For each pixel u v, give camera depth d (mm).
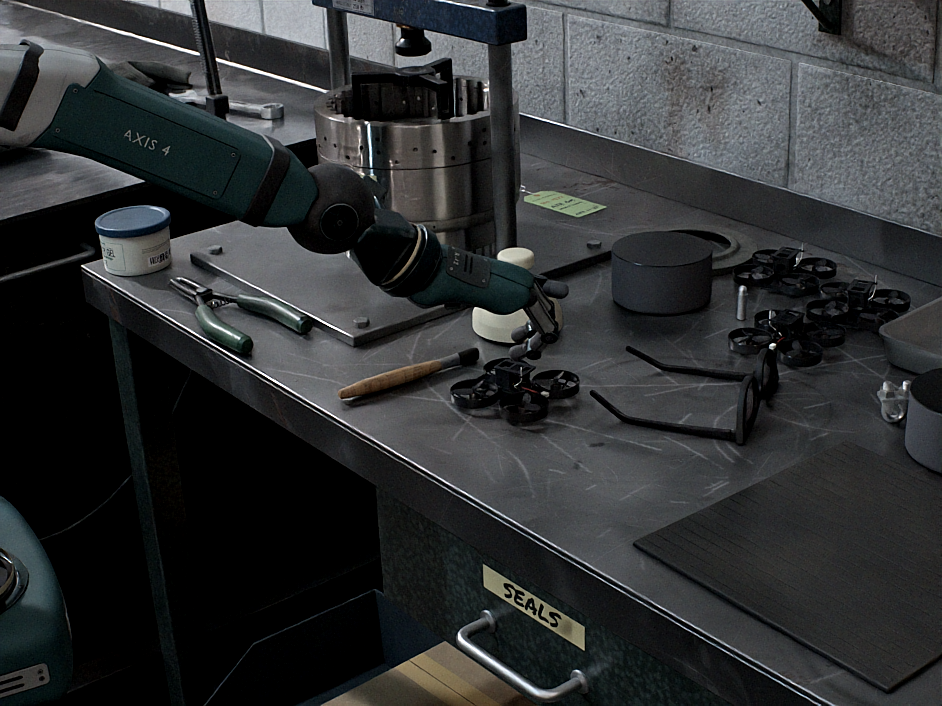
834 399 1386
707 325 1557
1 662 1172
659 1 1870
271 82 2616
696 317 1577
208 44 2148
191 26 2850
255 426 3160
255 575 2571
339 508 2817
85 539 2325
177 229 2264
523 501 1238
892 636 1027
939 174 1608
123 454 2324
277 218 1179
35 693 1198
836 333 1493
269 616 2523
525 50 2107
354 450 1384
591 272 1708
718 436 1322
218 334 1548
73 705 2315
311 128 2322
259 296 1626
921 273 1646
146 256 1752
